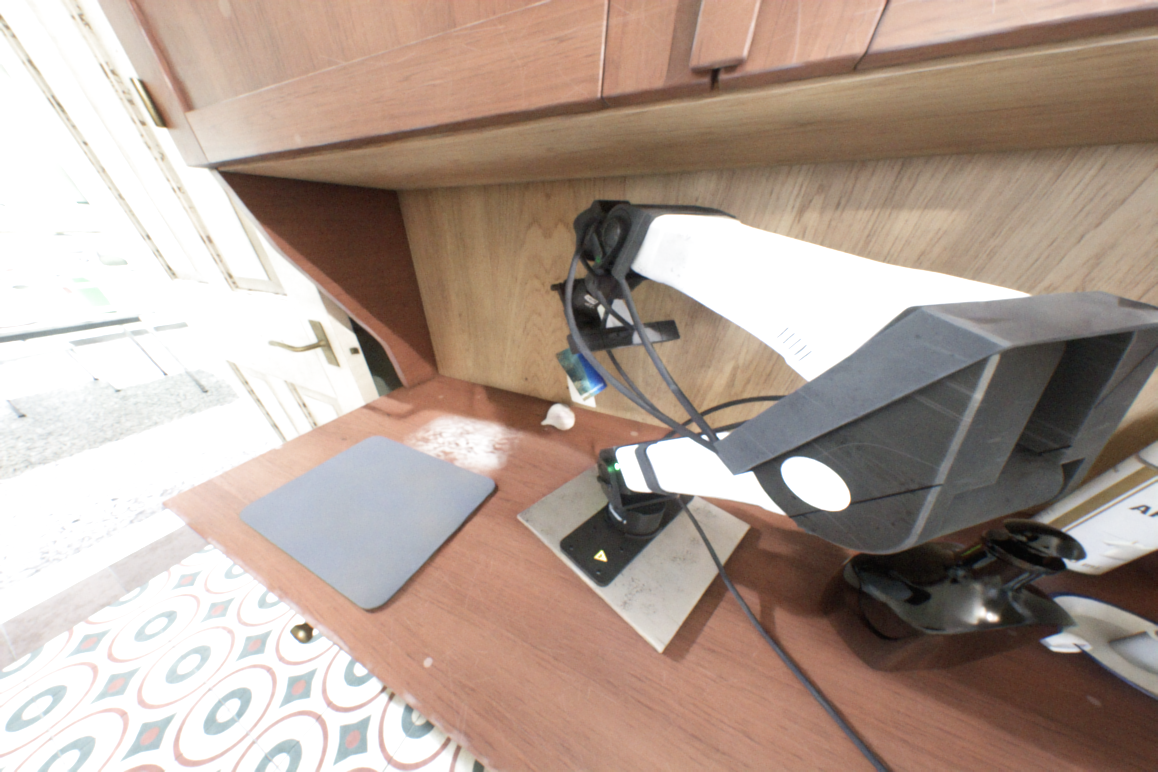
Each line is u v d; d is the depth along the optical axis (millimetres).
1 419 1910
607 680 276
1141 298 305
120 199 820
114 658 850
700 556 372
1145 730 248
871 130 230
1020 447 121
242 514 431
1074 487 124
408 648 296
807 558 377
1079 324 89
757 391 509
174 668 831
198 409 2017
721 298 189
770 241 170
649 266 241
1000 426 94
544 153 302
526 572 362
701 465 231
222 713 754
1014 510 119
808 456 133
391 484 481
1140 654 280
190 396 2172
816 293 137
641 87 170
